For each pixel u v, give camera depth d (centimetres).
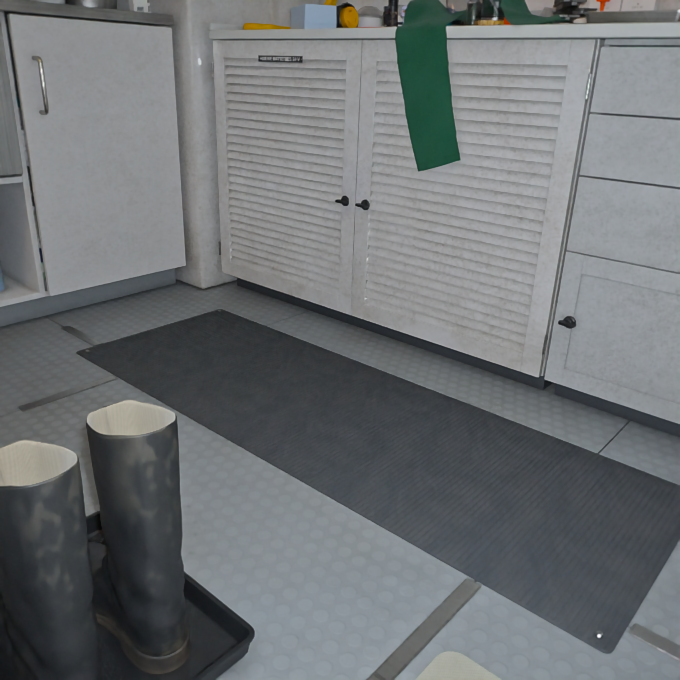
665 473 135.3
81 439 140.0
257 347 188.4
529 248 154.6
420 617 97.2
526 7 157.7
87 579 71.0
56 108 184.6
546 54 139.6
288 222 206.7
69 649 71.5
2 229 204.0
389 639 93.3
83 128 192.0
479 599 101.0
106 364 174.5
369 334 201.5
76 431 142.9
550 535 115.3
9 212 197.1
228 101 210.9
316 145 191.3
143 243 218.3
